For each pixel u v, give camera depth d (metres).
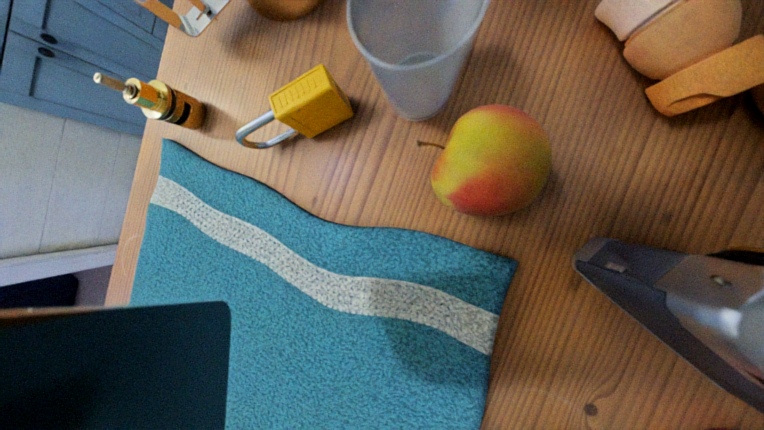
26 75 0.736
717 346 0.064
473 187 0.079
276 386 0.158
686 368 0.106
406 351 0.135
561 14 0.119
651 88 0.101
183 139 0.187
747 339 0.055
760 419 0.100
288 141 0.162
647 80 0.110
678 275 0.072
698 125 0.105
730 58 0.080
